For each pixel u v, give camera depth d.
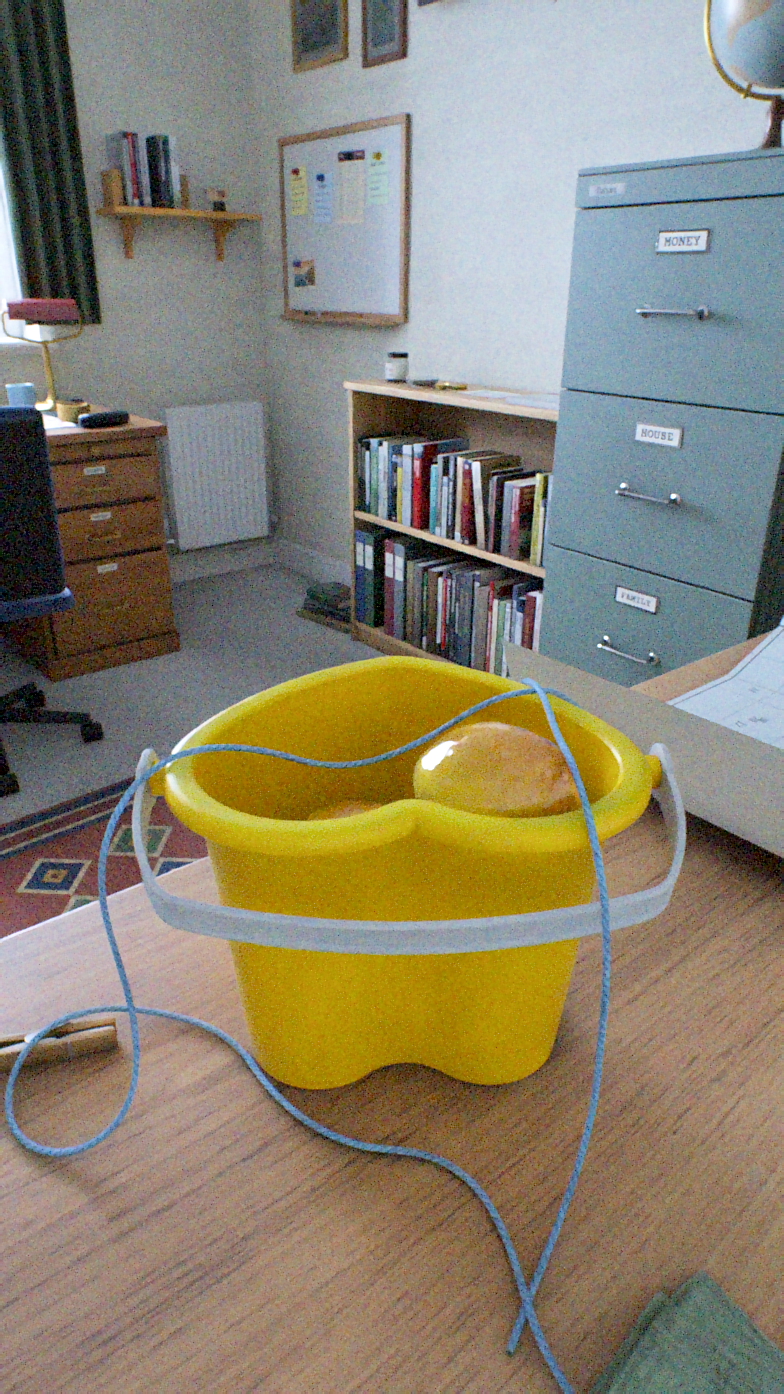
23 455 1.880
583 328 1.616
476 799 0.339
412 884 0.363
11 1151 0.380
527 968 0.373
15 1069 0.407
